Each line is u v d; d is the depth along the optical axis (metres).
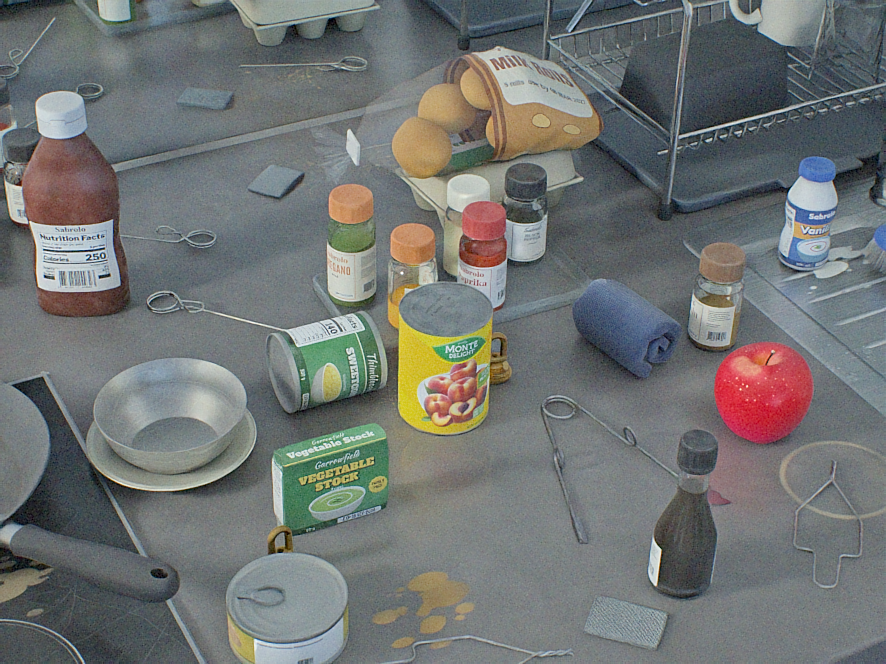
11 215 1.609
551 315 1.511
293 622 1.145
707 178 1.707
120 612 1.192
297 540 1.263
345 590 1.167
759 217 1.651
